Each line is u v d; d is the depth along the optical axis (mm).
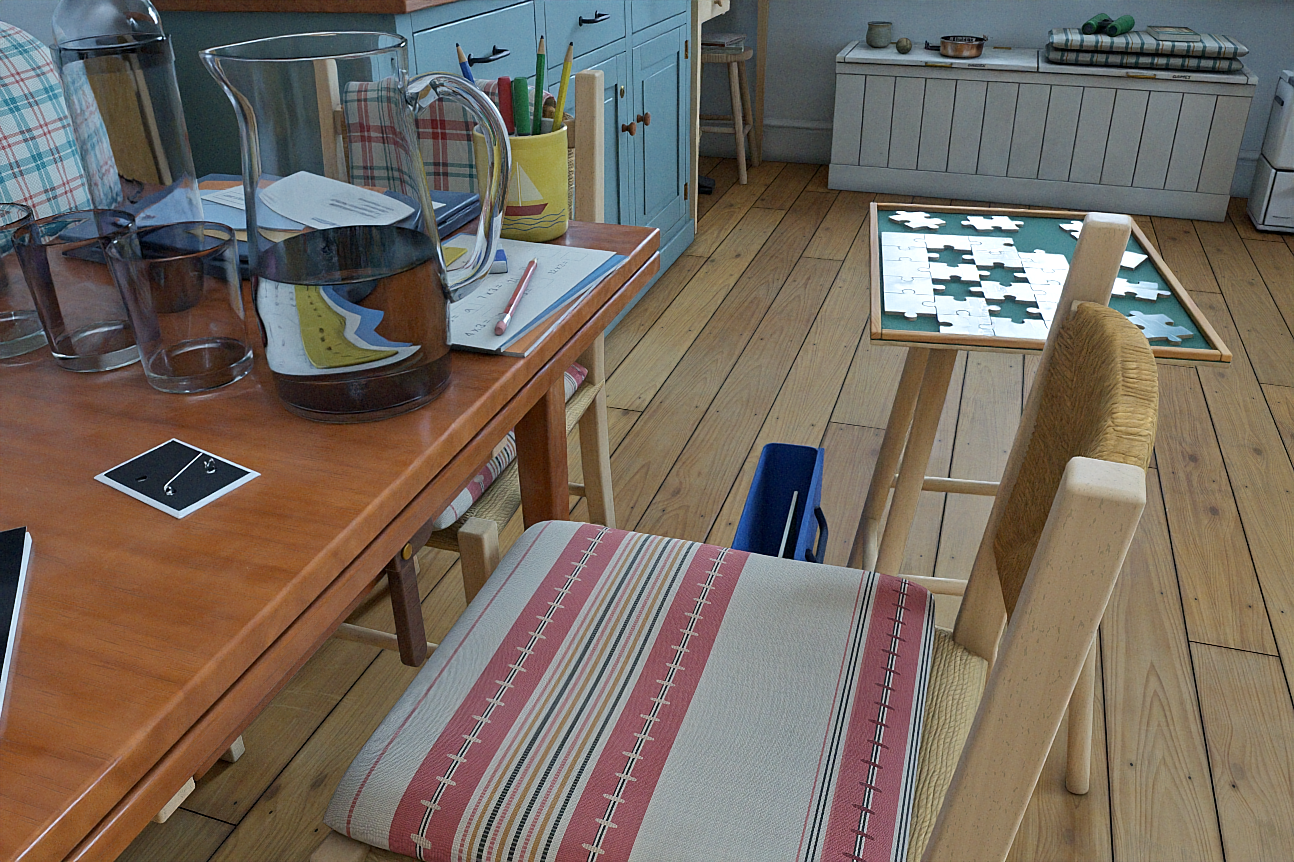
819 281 2907
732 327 2632
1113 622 1597
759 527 1596
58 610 472
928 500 1912
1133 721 1411
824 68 3874
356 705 1467
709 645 827
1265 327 2589
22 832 361
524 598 880
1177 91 3212
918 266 1173
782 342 2545
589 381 1354
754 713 760
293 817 1292
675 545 949
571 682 794
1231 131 3216
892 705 764
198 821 1287
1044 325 1022
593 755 725
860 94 3535
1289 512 1853
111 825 394
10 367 710
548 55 2059
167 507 545
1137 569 1715
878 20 3736
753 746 729
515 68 1930
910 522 1217
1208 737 1381
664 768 712
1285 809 1270
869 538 1442
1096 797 1297
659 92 2755
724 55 3613
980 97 3415
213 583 490
